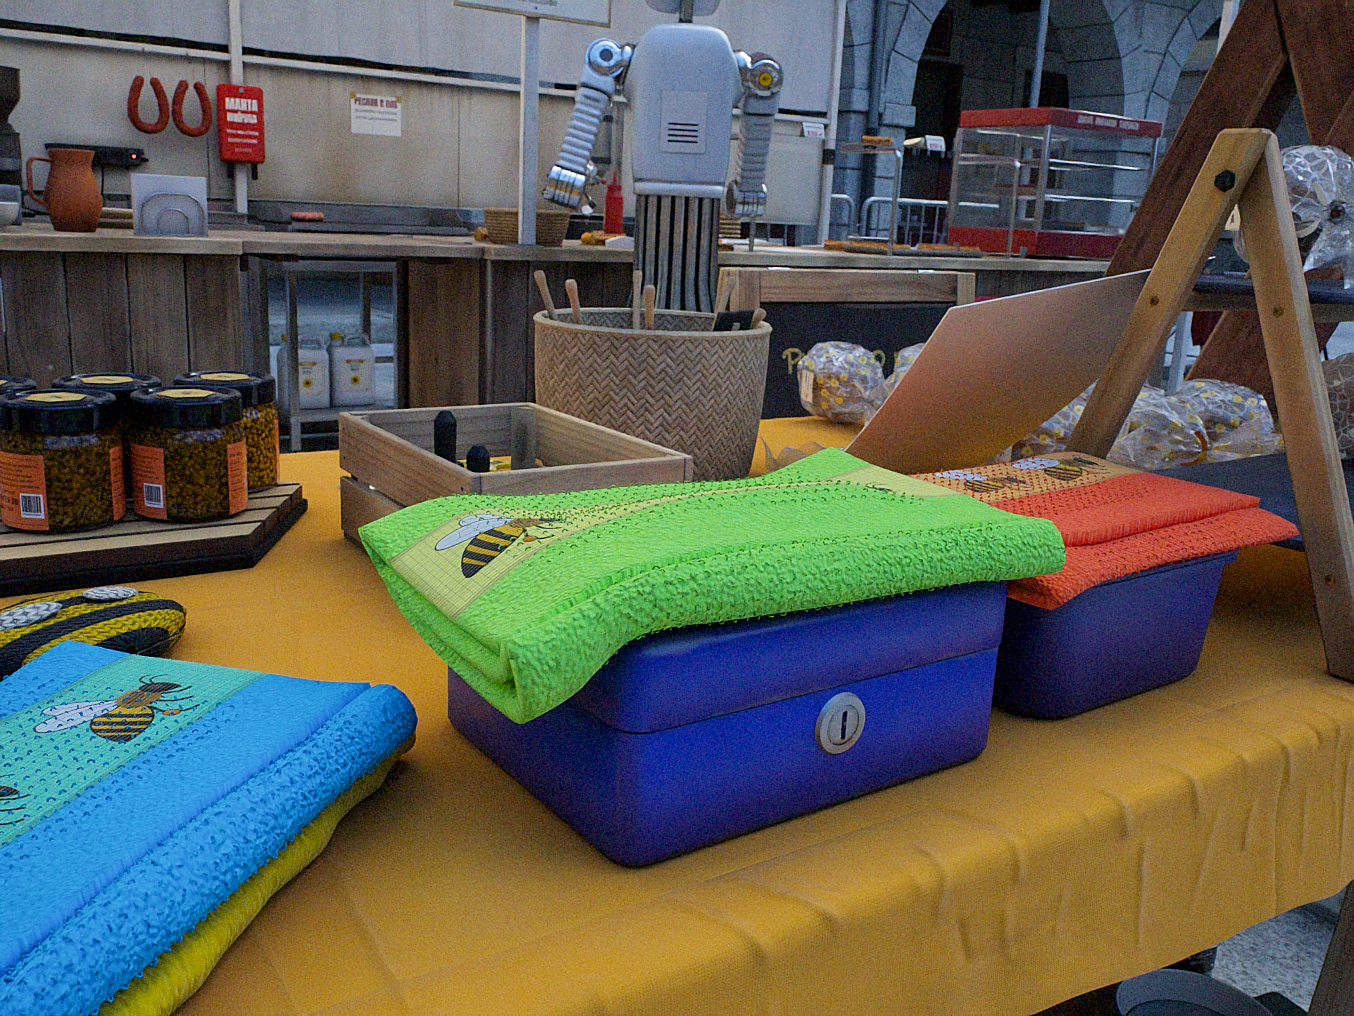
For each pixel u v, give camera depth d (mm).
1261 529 624
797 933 409
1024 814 491
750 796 456
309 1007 353
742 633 435
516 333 3078
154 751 428
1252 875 581
